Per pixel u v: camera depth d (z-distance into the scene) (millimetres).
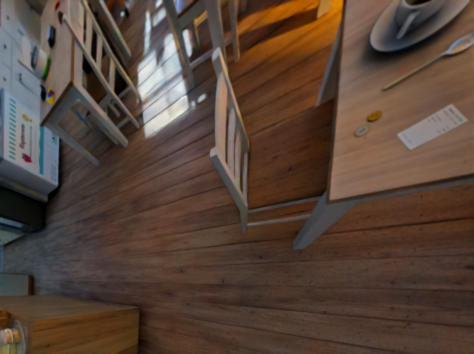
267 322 1172
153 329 1777
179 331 1590
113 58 1541
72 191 2789
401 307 837
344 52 461
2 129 2316
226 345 1336
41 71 1602
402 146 405
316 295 1022
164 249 1690
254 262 1218
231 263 1312
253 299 1223
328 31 987
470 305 730
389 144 416
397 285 845
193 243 1502
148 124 1809
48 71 1623
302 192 728
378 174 427
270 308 1168
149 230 1805
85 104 1558
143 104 1850
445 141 371
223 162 572
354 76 450
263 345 1187
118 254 2107
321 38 1005
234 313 1300
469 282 731
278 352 1135
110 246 2202
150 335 1801
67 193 2892
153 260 1774
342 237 957
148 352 1819
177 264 1601
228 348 1327
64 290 2971
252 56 1222
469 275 731
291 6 1088
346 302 948
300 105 1064
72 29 1179
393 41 405
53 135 2864
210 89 1406
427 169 384
